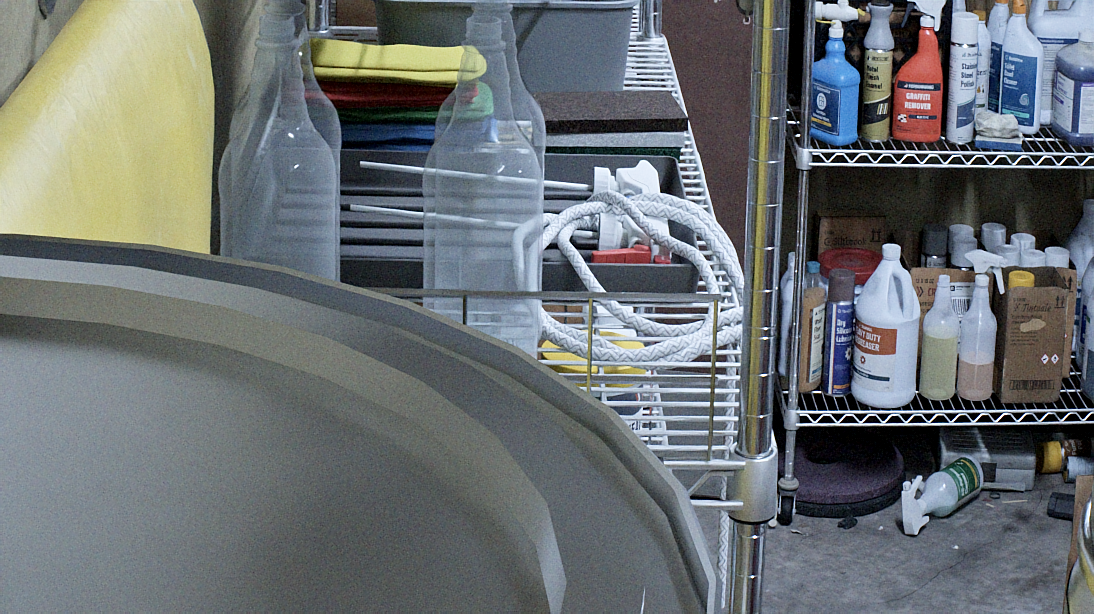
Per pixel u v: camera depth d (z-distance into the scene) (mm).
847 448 5205
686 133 2295
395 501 214
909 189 5309
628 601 186
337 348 243
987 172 5295
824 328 5012
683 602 190
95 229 925
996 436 5182
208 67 1239
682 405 1611
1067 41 4943
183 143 1125
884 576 4692
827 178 5311
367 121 2165
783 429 5317
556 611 191
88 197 926
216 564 200
